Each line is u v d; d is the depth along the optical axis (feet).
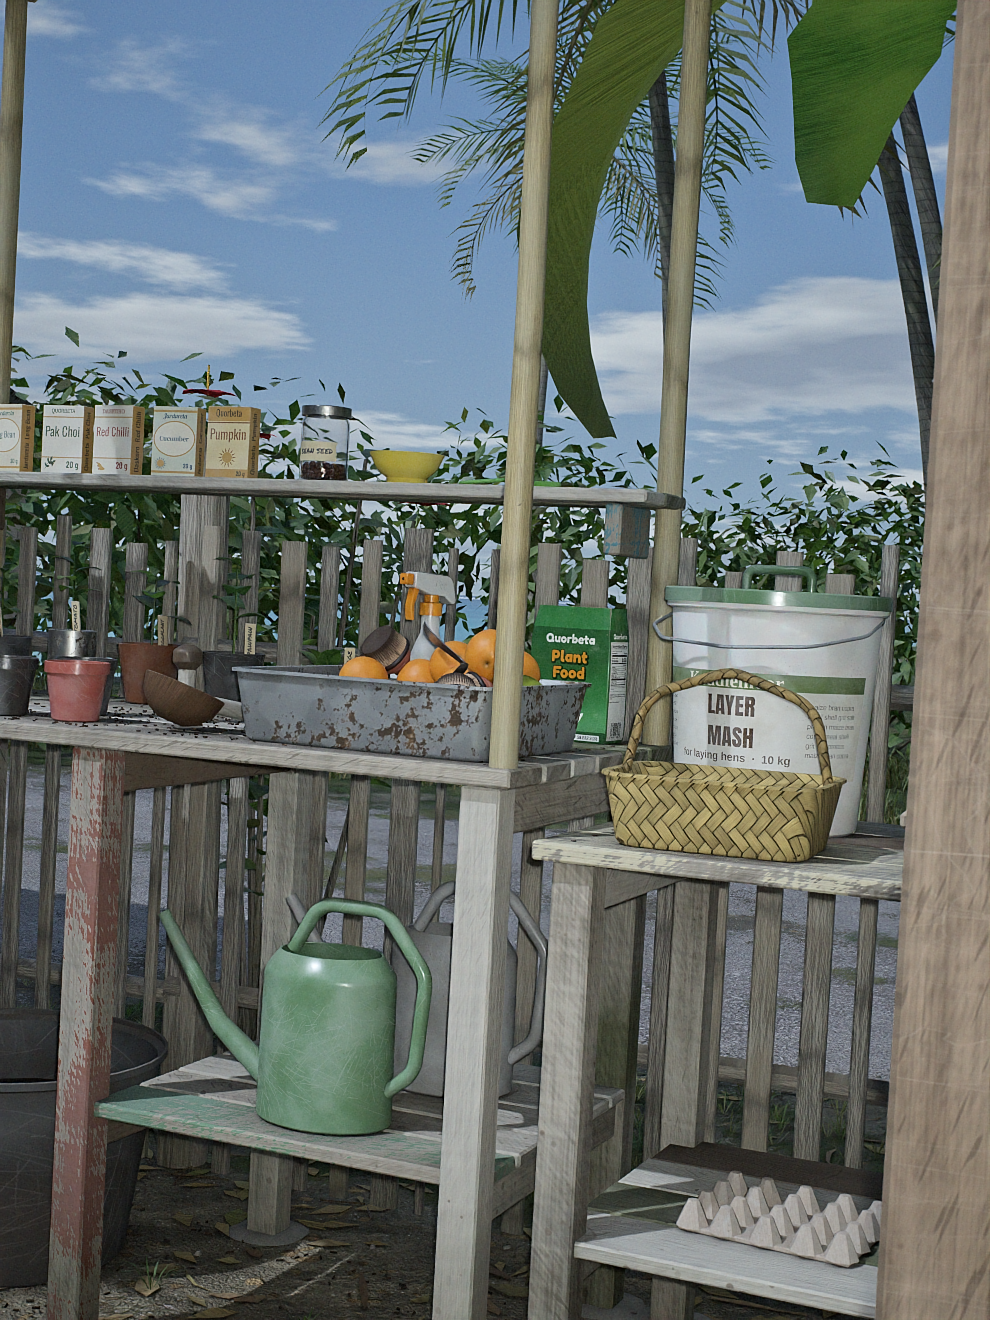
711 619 7.896
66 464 10.148
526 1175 7.969
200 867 10.611
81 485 9.891
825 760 7.269
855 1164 9.089
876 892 6.766
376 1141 7.872
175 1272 9.219
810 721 7.813
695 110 8.864
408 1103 8.481
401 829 10.080
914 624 39.097
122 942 10.835
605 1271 9.002
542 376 105.135
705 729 7.948
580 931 7.313
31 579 11.083
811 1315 9.114
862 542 46.060
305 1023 7.917
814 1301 6.980
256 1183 9.798
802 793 7.002
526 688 7.682
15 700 8.571
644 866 7.129
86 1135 8.191
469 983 7.416
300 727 7.845
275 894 9.734
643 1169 8.372
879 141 14.933
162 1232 9.772
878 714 9.022
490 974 7.392
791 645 7.697
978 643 3.476
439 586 9.296
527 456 7.283
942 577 3.502
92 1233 8.277
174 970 10.817
